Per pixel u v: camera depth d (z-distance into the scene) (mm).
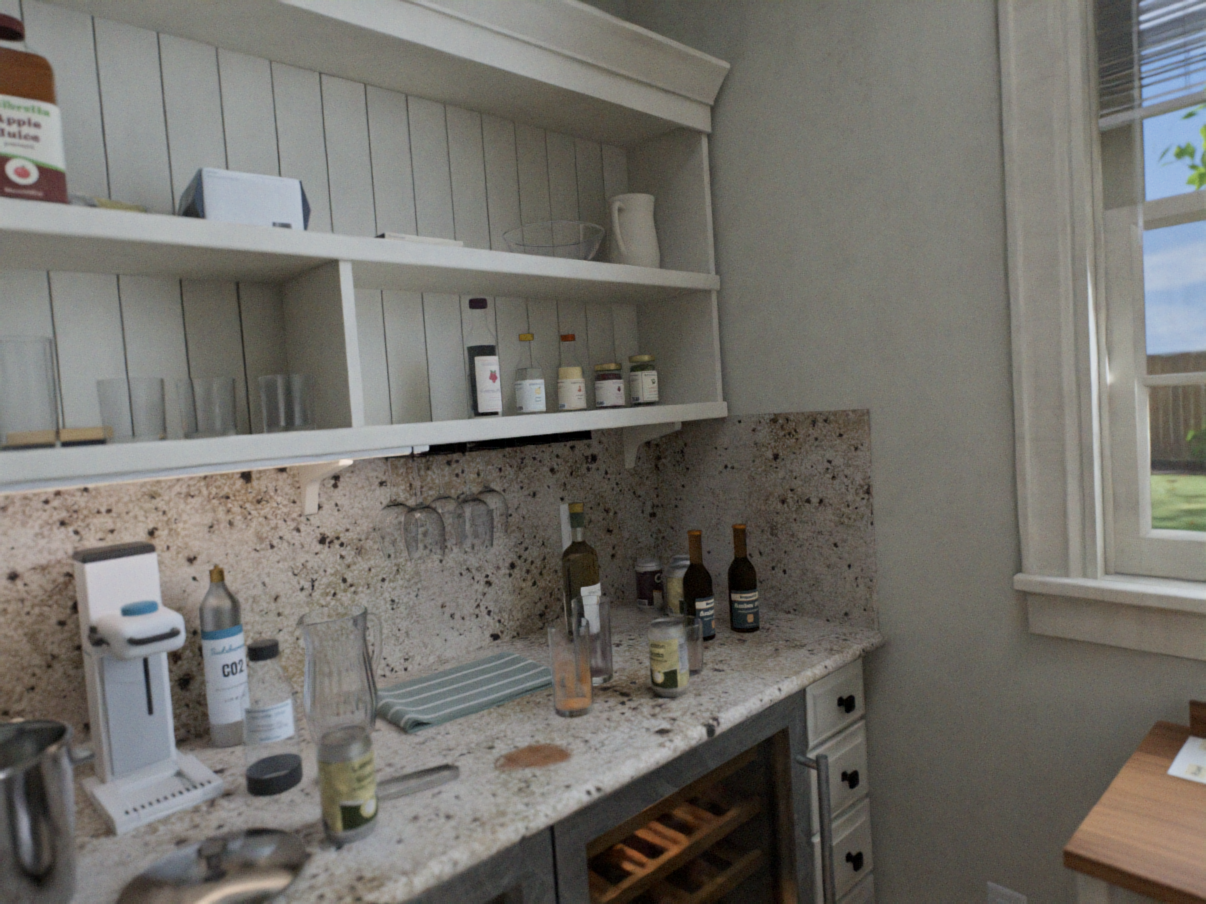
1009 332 1347
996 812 1433
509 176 1698
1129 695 1257
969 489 1421
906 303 1481
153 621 998
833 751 1498
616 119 1740
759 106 1690
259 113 1335
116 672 1064
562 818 972
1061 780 1345
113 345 1184
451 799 988
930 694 1510
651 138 1880
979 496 1409
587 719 1213
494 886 950
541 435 1464
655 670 1281
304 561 1369
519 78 1492
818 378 1637
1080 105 1239
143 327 1212
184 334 1253
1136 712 1251
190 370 1257
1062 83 1250
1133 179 1266
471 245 1629
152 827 968
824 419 1612
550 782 1016
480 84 1508
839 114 1551
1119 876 855
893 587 1549
